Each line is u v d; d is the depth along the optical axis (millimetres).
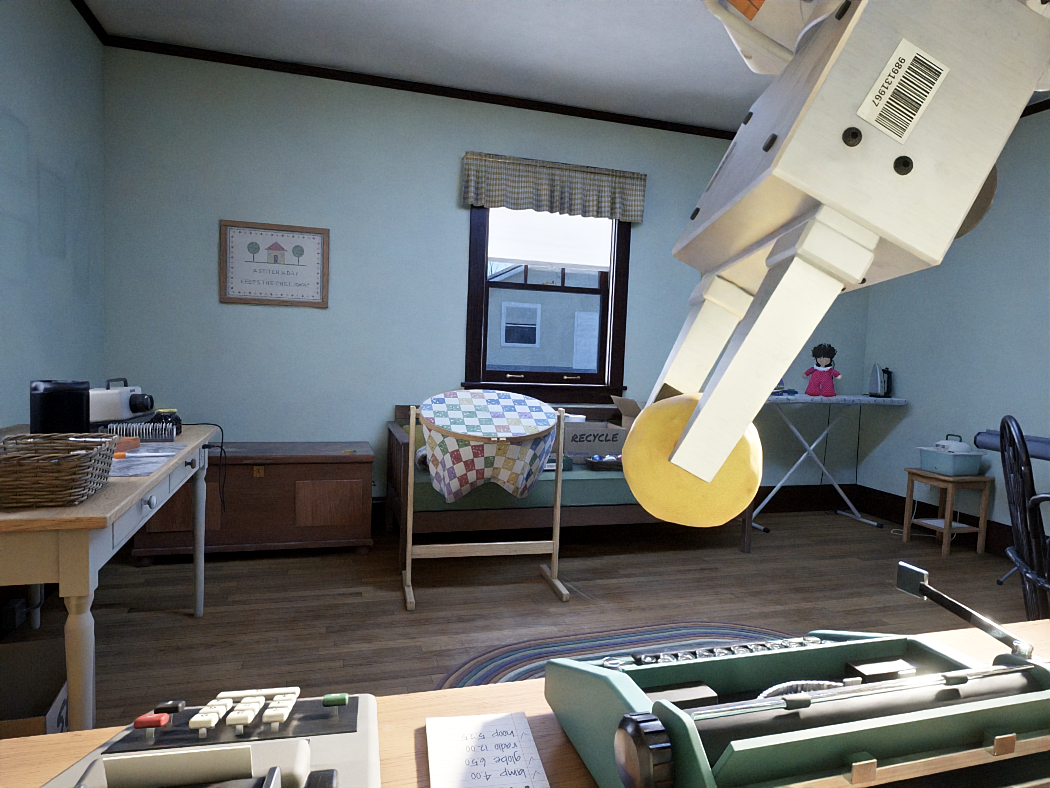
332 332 3703
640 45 3191
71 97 2879
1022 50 200
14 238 2380
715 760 348
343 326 3718
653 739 345
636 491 248
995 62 200
